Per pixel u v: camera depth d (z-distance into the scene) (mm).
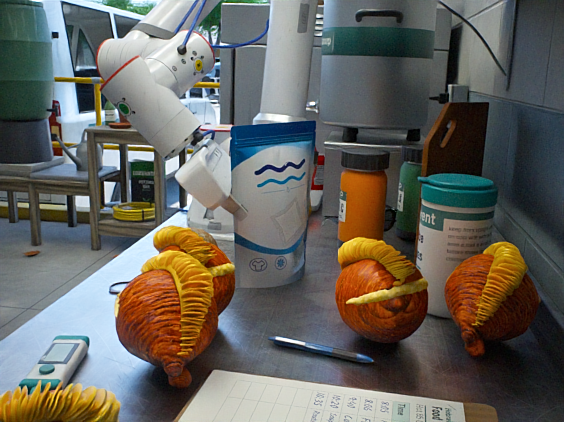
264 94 1186
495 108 1276
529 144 988
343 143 1417
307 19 1159
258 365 726
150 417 612
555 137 852
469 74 1651
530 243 944
